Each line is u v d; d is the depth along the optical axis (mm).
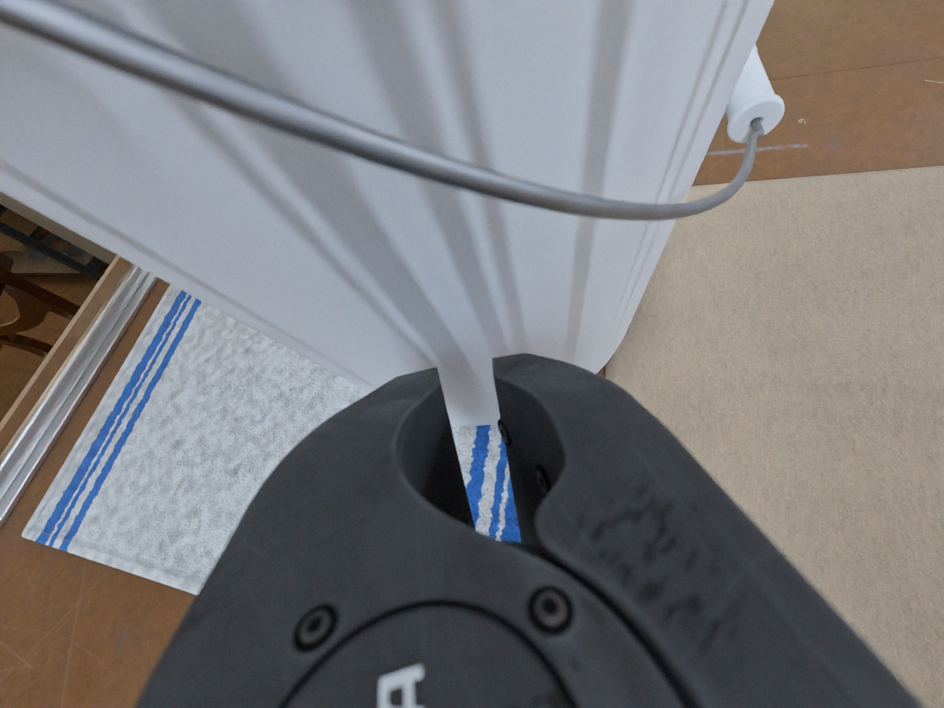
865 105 307
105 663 258
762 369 238
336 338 122
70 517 314
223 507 284
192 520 285
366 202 68
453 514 98
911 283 239
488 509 238
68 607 283
